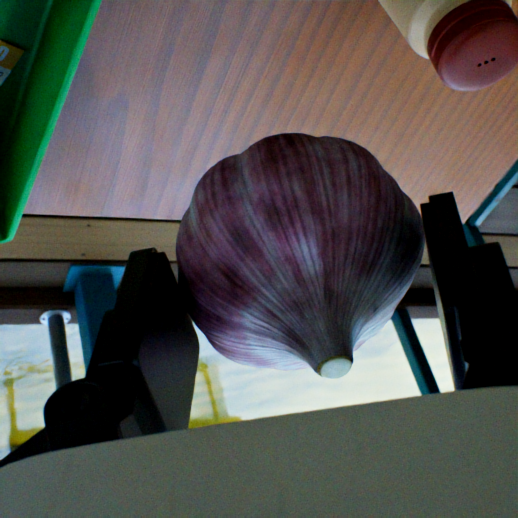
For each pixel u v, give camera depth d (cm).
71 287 202.4
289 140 17.5
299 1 43.9
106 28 42.3
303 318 17.1
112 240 192.8
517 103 55.1
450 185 60.7
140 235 193.8
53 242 188.2
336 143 17.8
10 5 39.4
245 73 47.1
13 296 197.5
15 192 43.8
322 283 17.0
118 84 45.4
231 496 10.8
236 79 47.3
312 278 17.0
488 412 10.9
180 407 17.9
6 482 12.1
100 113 46.8
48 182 50.2
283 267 17.0
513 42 34.3
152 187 52.9
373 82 50.2
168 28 43.2
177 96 47.2
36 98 41.3
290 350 17.6
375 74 49.7
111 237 191.8
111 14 41.7
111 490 11.4
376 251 17.4
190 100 47.7
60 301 201.2
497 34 33.7
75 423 14.9
